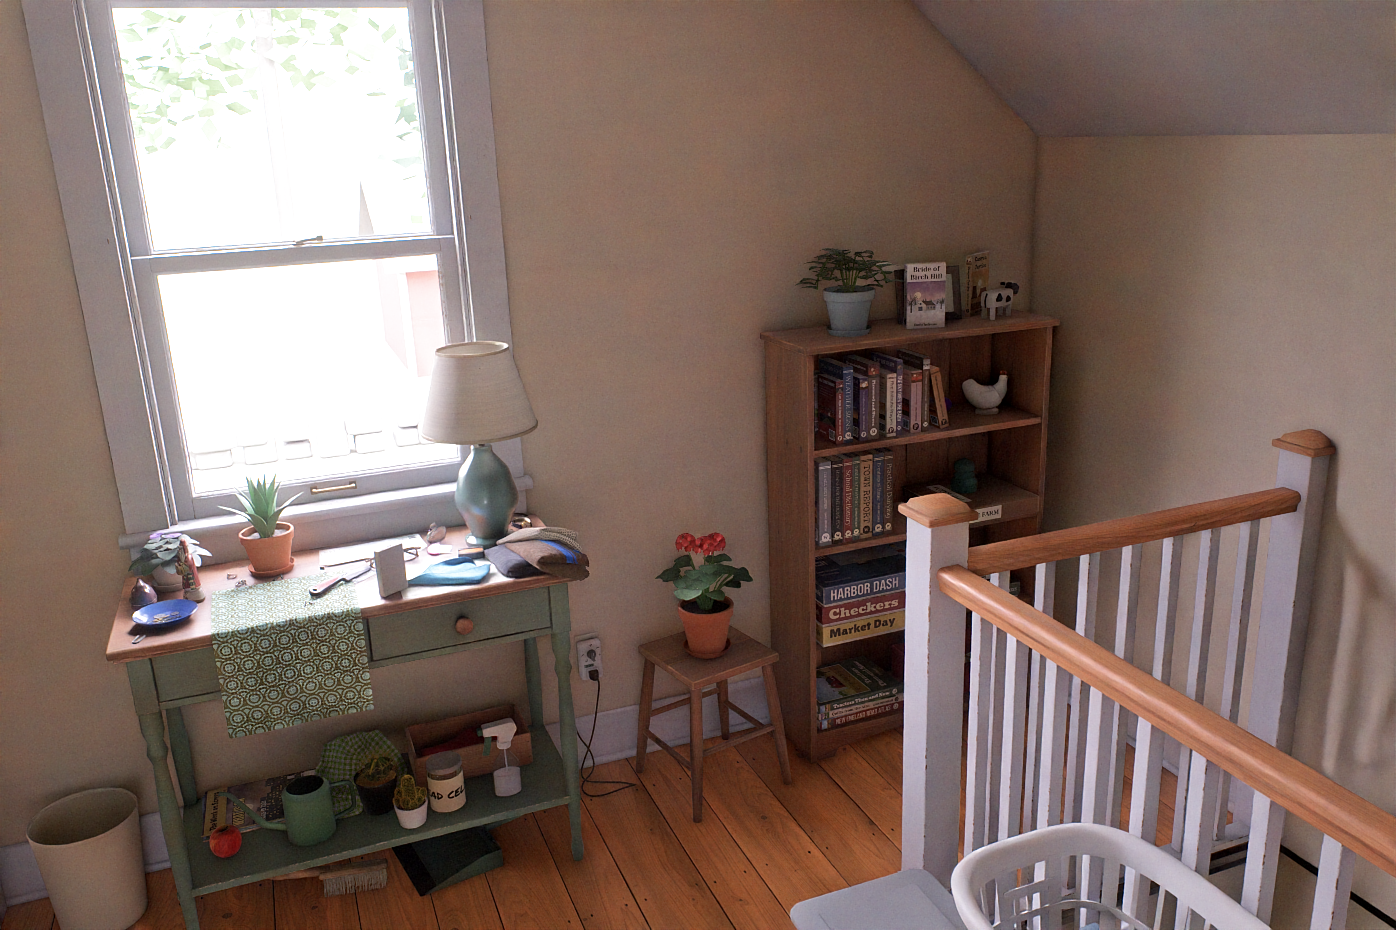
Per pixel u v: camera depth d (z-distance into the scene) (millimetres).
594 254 2932
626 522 3163
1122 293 3102
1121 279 3098
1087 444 3325
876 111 3123
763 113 3003
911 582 2299
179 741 2778
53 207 2460
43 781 2762
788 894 2711
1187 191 2838
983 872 1700
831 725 3270
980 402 3274
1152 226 2965
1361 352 2450
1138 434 3122
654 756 3330
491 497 2717
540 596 2634
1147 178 2957
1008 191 3346
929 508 2203
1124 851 1732
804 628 3167
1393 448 2412
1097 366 3237
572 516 3098
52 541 2631
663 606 3276
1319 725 2693
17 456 2559
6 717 2693
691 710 2955
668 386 3104
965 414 3305
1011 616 2018
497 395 2624
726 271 3080
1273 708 2746
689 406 3143
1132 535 2421
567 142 2833
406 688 3049
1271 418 2697
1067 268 3298
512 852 2912
